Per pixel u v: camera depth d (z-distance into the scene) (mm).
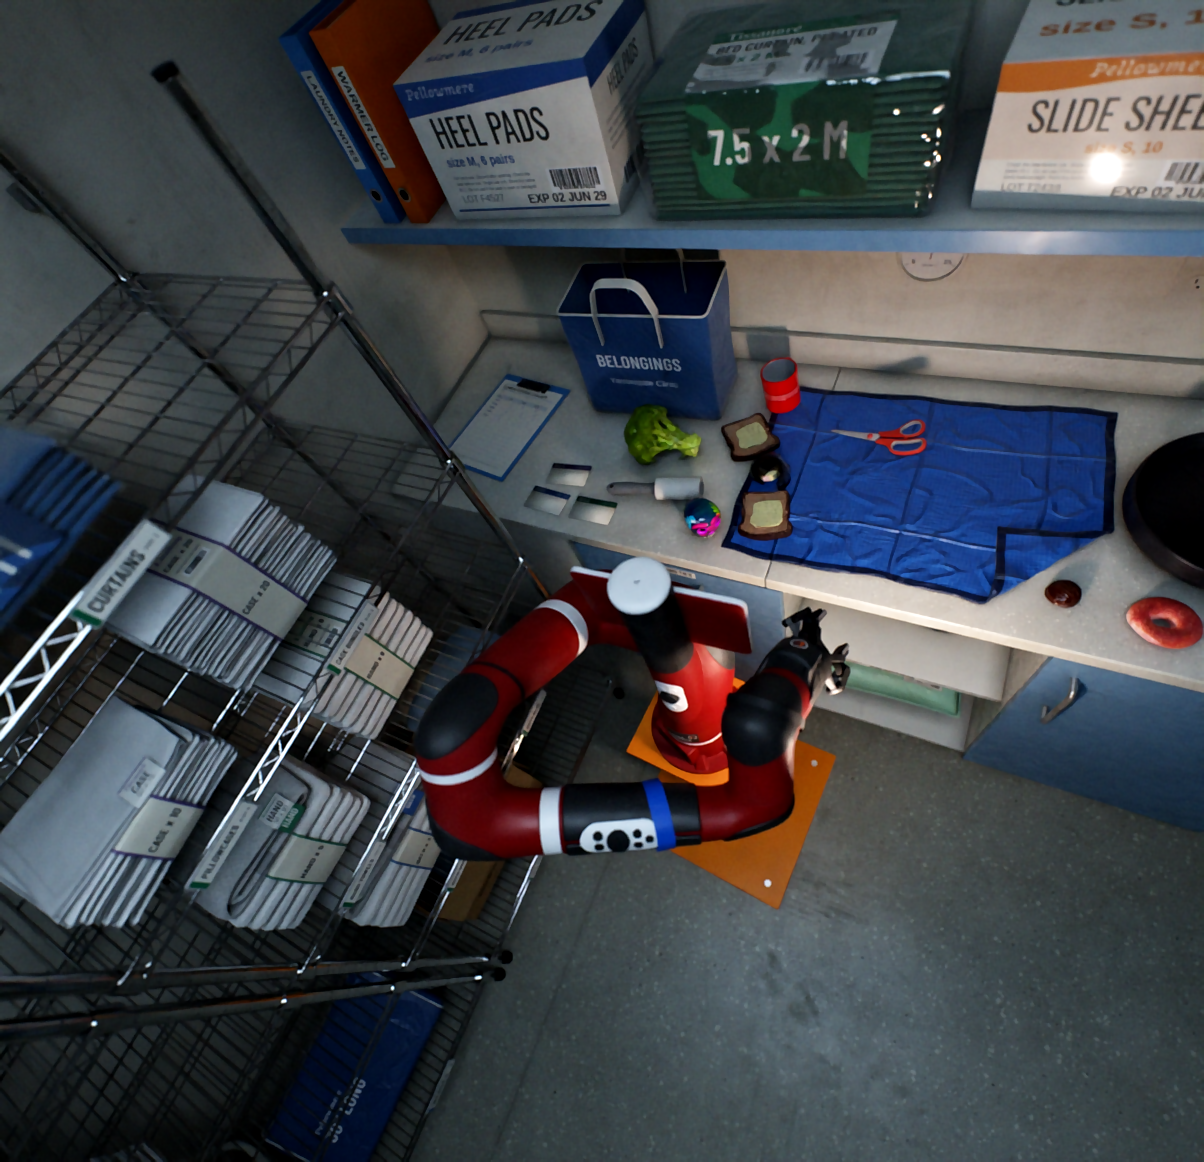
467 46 1018
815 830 1814
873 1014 1577
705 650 1012
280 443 1378
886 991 1593
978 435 1282
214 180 1139
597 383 1506
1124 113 706
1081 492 1165
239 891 976
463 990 1849
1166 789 1363
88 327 1026
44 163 933
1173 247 763
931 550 1186
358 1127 1570
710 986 1696
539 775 2112
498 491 1560
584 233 1089
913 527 1219
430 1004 1677
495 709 810
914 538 1207
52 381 1002
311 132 1276
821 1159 1472
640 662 2219
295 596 988
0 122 882
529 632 928
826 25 838
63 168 953
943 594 1140
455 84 983
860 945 1654
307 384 1402
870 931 1663
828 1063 1554
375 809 1313
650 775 2015
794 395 1403
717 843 1853
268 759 1101
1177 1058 1402
